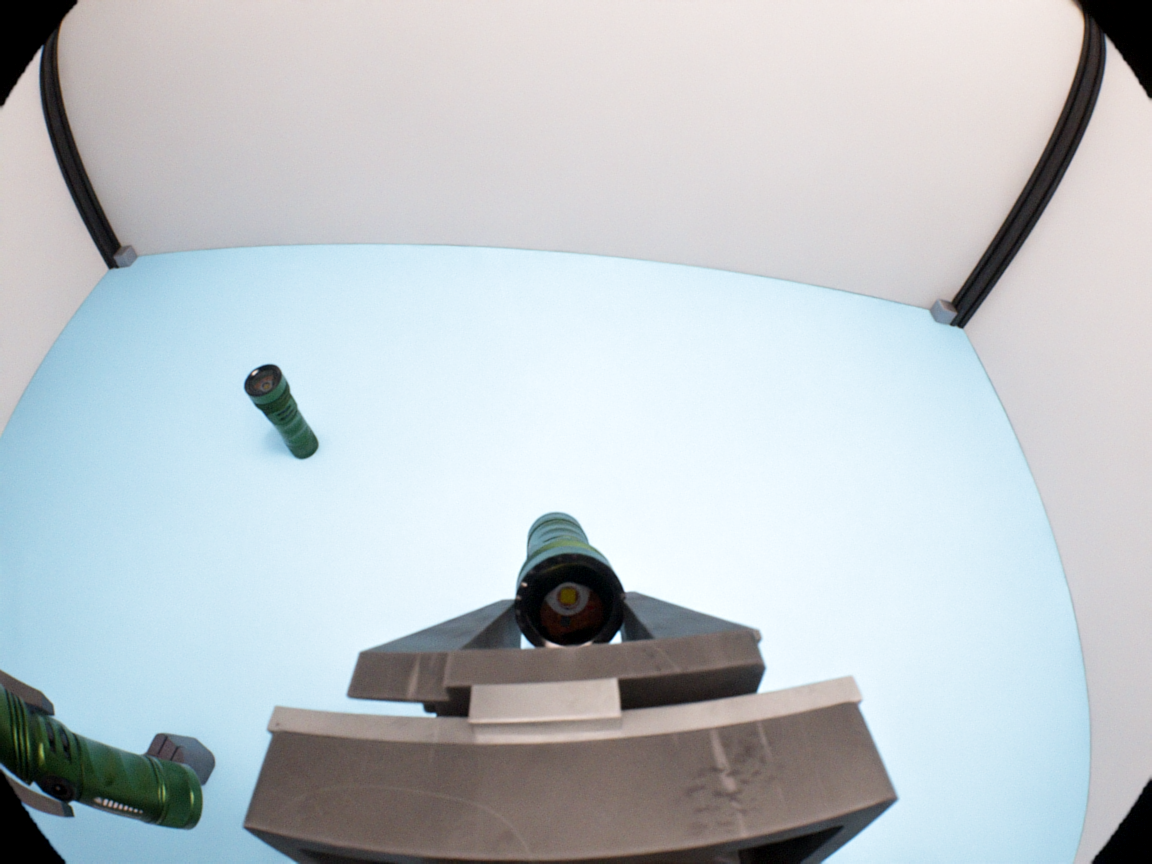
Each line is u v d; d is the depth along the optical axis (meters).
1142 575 0.289
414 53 0.419
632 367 0.527
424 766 0.063
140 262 0.608
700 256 0.626
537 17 0.391
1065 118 0.340
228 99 0.434
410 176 0.545
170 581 0.353
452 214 0.592
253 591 0.361
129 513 0.382
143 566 0.356
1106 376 0.368
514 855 0.052
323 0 0.356
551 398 0.496
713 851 0.054
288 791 0.057
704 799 0.058
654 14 0.382
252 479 0.419
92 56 0.312
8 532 0.339
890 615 0.386
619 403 0.498
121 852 0.202
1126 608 0.303
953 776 0.300
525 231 0.611
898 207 0.523
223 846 0.241
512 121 0.488
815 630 0.378
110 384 0.468
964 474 0.480
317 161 0.521
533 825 0.056
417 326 0.542
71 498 0.380
